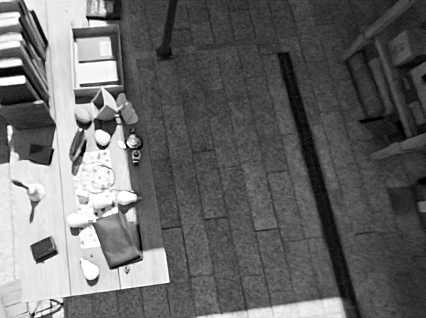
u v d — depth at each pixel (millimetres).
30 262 745
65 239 757
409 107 1378
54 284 734
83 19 886
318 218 1532
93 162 796
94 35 865
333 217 1533
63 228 762
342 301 1450
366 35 1502
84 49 846
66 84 844
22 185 670
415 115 1356
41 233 759
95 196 725
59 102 832
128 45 868
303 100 1665
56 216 768
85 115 786
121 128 816
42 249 730
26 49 658
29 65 664
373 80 1572
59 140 810
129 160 798
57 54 863
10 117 734
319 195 1557
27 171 792
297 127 1641
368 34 1490
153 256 747
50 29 880
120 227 744
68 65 856
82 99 834
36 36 762
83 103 832
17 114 724
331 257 1493
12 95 659
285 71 1712
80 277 737
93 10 878
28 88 640
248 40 1740
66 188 783
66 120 821
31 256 748
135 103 831
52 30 879
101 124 821
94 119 822
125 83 844
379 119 1633
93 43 850
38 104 689
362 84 1608
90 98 835
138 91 839
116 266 733
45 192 781
